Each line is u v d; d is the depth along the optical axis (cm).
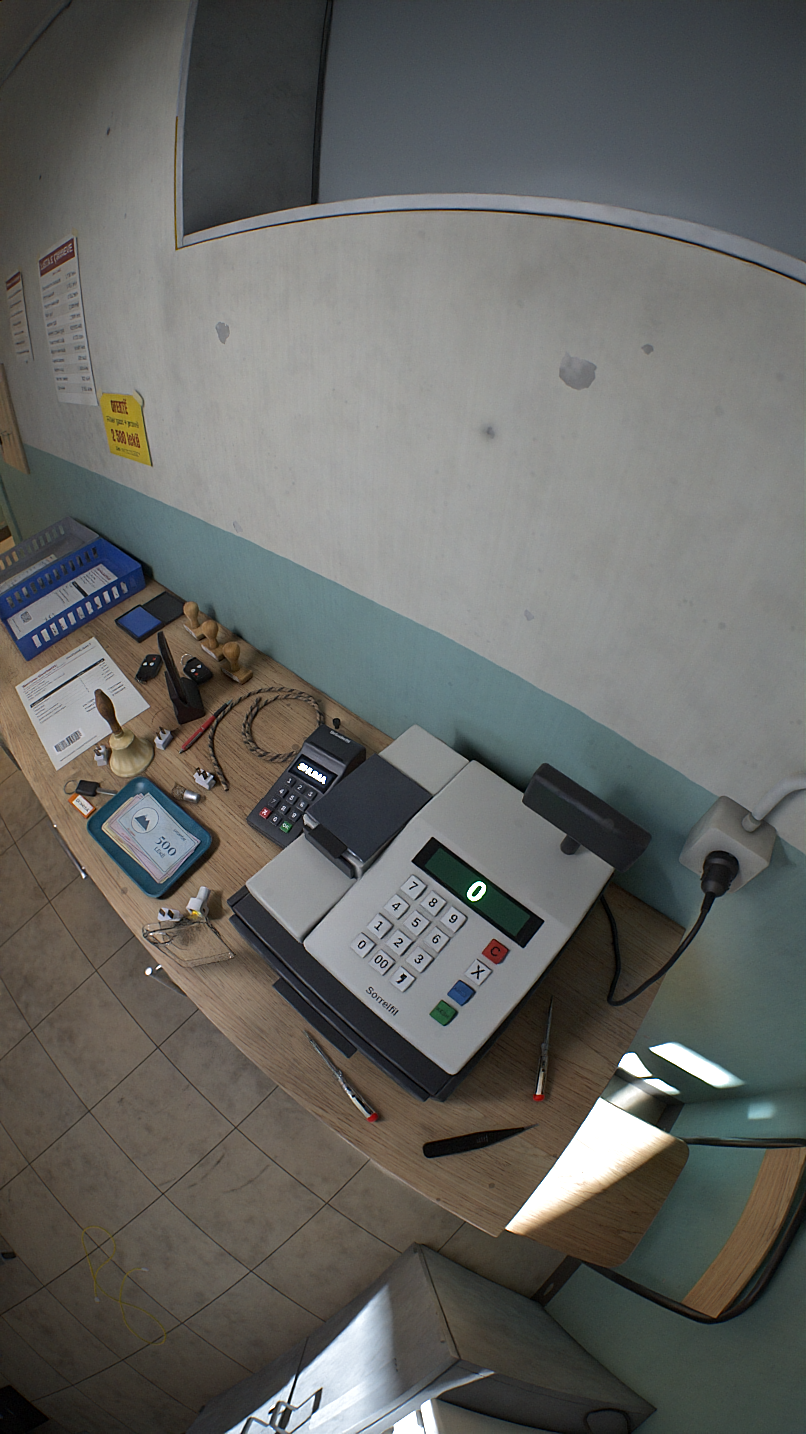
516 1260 82.7
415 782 59.8
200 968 57.5
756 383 24.7
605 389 32.6
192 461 73.4
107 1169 89.8
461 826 54.8
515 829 54.9
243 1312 66.1
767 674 37.8
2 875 145.3
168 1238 79.1
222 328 51.0
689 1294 36.7
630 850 44.8
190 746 80.4
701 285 22.3
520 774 68.9
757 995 61.2
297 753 80.4
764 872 49.3
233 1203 90.7
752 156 19.3
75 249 53.3
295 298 42.6
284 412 55.0
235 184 41.2
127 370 68.6
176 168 34.2
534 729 62.0
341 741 75.7
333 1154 104.3
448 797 57.2
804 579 31.0
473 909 49.7
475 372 38.3
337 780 72.8
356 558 63.8
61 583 110.3
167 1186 90.6
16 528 201.6
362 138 40.2
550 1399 21.4
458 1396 23.6
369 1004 46.7
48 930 135.9
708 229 18.8
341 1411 23.0
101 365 72.4
